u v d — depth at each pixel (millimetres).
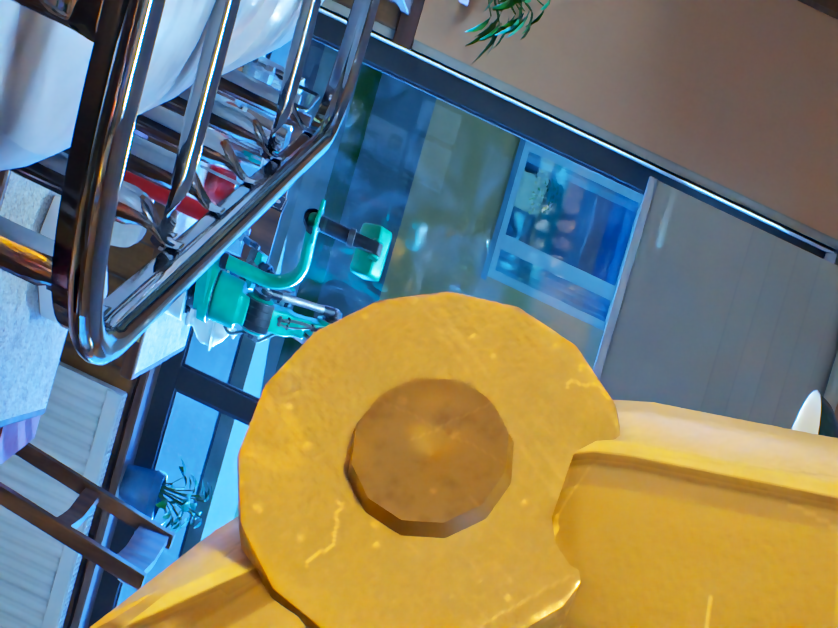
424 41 5213
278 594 70
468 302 78
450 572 70
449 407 74
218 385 5433
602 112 5220
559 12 5206
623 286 5199
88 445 5166
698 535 70
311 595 70
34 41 997
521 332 77
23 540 5177
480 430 73
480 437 73
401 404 74
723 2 5201
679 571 69
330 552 71
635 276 5206
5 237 1090
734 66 5210
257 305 4186
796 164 5223
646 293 5208
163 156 1463
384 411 74
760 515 70
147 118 1617
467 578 70
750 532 70
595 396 75
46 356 3112
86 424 5158
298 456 74
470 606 69
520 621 69
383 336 77
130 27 912
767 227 5393
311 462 73
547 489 72
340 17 5318
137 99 923
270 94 1990
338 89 2106
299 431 74
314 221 3911
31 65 1005
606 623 69
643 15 5205
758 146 5222
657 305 5209
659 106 5218
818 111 5215
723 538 70
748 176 5226
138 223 1307
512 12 5207
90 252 948
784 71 5210
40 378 3114
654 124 5221
